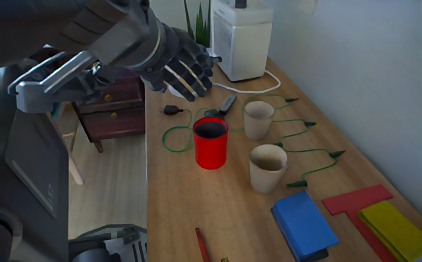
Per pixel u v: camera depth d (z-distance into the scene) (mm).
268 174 453
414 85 475
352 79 630
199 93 378
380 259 408
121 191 1365
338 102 695
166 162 581
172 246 429
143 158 1556
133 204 1300
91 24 161
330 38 689
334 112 719
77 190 1374
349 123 664
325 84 741
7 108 323
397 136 527
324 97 754
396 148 534
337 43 665
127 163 1525
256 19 728
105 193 1356
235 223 460
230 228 453
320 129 667
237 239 437
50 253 325
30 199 312
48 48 1079
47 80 216
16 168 297
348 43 626
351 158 584
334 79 698
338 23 650
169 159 588
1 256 234
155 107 758
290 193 510
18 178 297
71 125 1824
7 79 353
